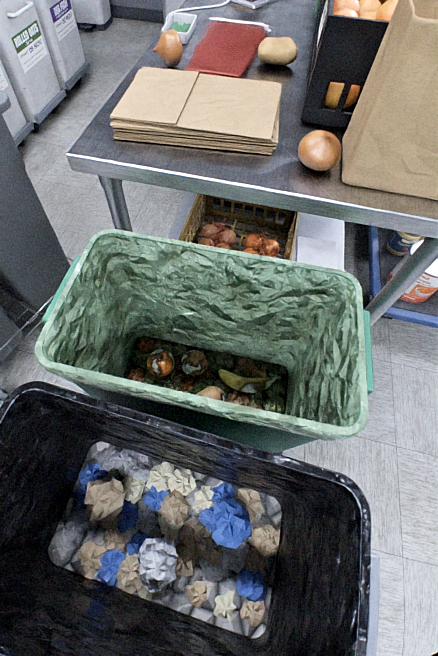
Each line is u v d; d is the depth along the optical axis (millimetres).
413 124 486
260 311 805
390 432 1186
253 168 613
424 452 1152
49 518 696
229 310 831
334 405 604
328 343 705
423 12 484
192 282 767
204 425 722
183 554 709
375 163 549
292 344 904
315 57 649
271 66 835
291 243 1127
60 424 649
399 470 1120
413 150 517
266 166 617
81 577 682
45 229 1076
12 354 1316
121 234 687
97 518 693
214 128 618
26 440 556
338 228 1405
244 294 762
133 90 685
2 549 553
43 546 694
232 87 702
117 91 754
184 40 883
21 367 1288
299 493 616
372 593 390
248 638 641
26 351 1324
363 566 400
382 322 1429
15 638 396
